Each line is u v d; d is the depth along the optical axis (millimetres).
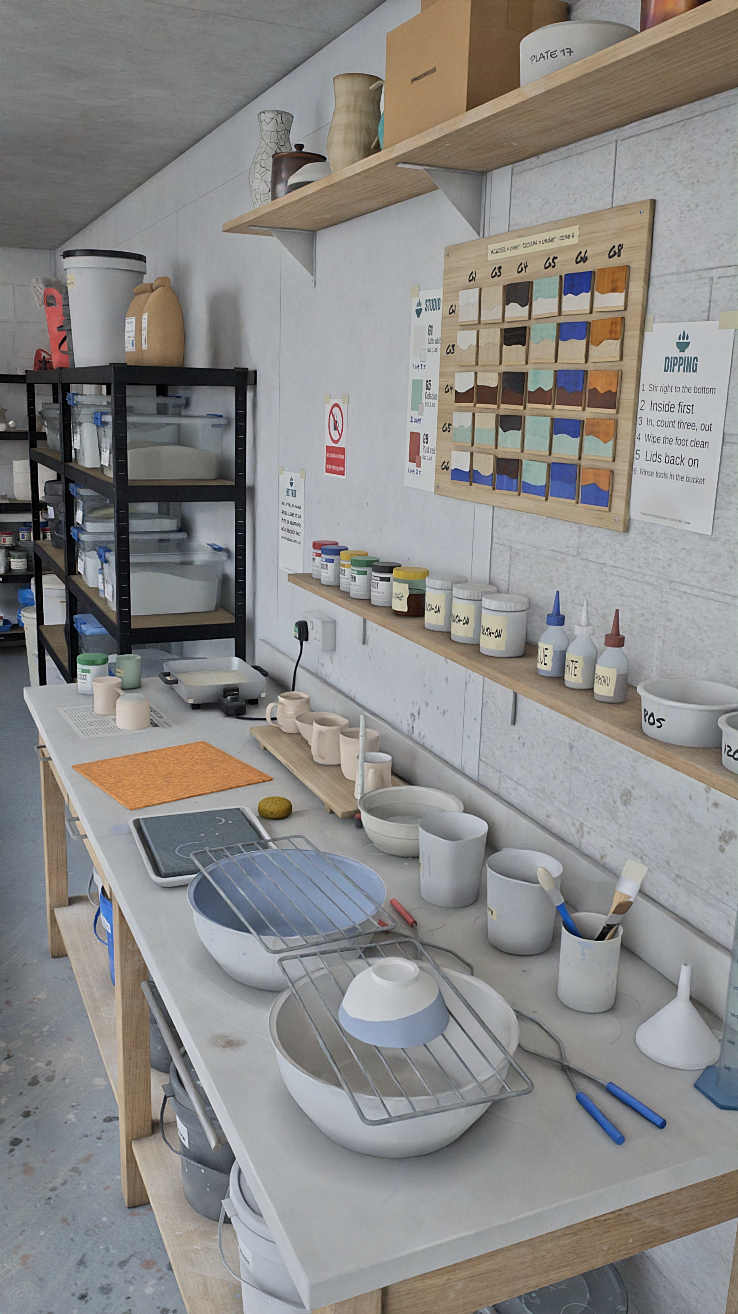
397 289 2423
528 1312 1643
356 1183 1221
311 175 2399
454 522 2253
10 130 3684
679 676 1637
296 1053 1385
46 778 3212
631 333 1664
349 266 2657
